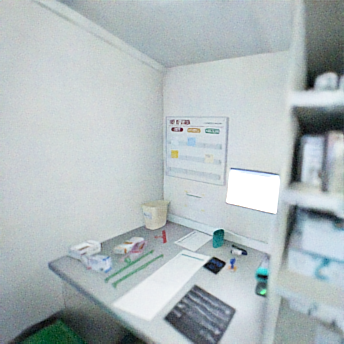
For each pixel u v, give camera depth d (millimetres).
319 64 512
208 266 672
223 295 557
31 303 601
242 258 760
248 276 653
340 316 313
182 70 932
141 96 888
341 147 333
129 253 712
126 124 834
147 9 562
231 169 783
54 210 630
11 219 540
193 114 932
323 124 493
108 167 781
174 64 925
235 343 421
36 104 562
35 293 607
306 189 376
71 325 705
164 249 772
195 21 595
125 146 841
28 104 547
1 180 515
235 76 812
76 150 669
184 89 939
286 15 533
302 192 340
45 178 599
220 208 923
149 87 924
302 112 384
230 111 841
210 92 875
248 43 688
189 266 676
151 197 1010
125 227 884
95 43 688
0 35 487
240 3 506
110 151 781
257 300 550
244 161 838
